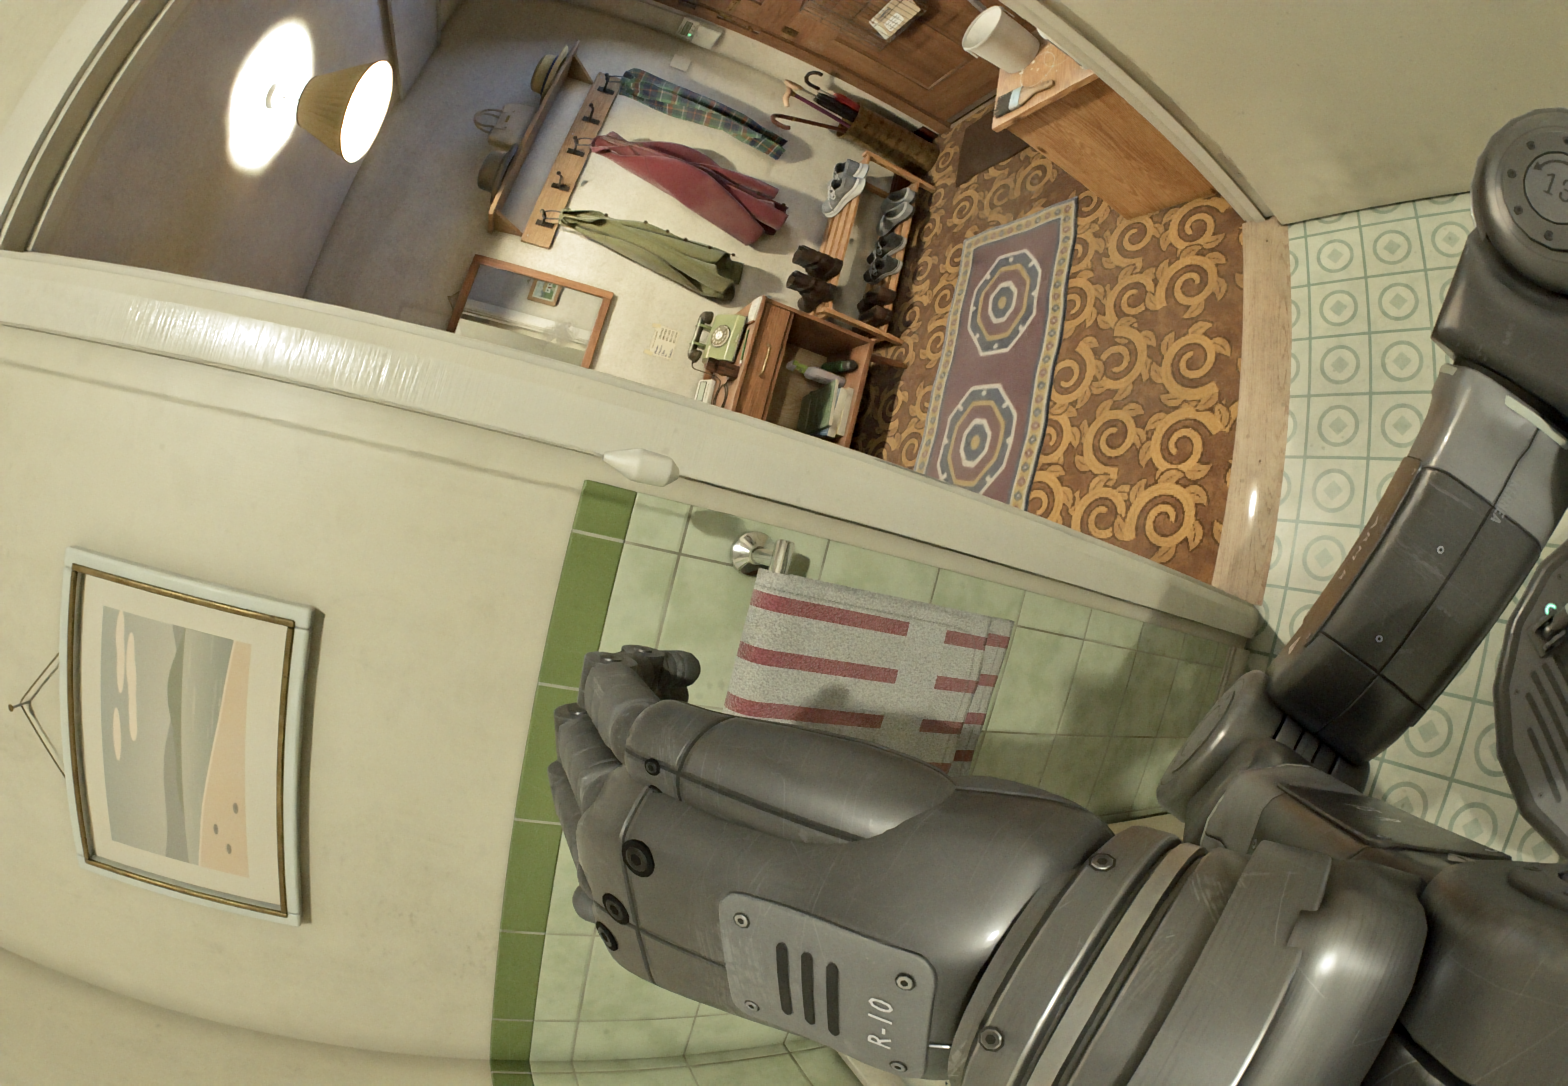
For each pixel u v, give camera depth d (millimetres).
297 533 462
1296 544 1044
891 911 85
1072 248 1779
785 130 2564
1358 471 931
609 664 153
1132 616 910
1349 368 958
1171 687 981
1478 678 643
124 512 385
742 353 2252
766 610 552
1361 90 604
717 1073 644
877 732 611
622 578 581
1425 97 518
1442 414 169
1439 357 764
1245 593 1133
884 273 2615
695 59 2342
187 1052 354
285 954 466
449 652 528
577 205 2257
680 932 107
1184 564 1294
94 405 358
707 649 623
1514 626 489
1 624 322
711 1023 678
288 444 450
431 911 534
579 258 2295
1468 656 165
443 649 526
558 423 532
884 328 2572
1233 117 852
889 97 2470
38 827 337
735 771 107
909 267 2698
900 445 2482
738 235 2455
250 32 782
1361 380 932
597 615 575
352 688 493
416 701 519
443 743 532
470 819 547
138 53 315
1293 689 233
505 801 560
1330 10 485
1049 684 833
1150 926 64
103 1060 266
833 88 2509
